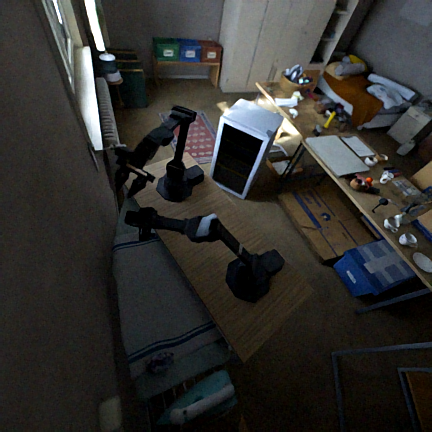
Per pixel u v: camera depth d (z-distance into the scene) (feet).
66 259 1.859
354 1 11.729
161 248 3.605
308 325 5.962
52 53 2.898
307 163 10.310
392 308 6.655
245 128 6.188
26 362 1.065
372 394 5.257
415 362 5.844
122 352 3.329
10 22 1.737
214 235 2.447
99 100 6.665
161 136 2.563
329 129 7.809
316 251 7.189
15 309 1.066
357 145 7.182
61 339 1.471
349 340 5.904
